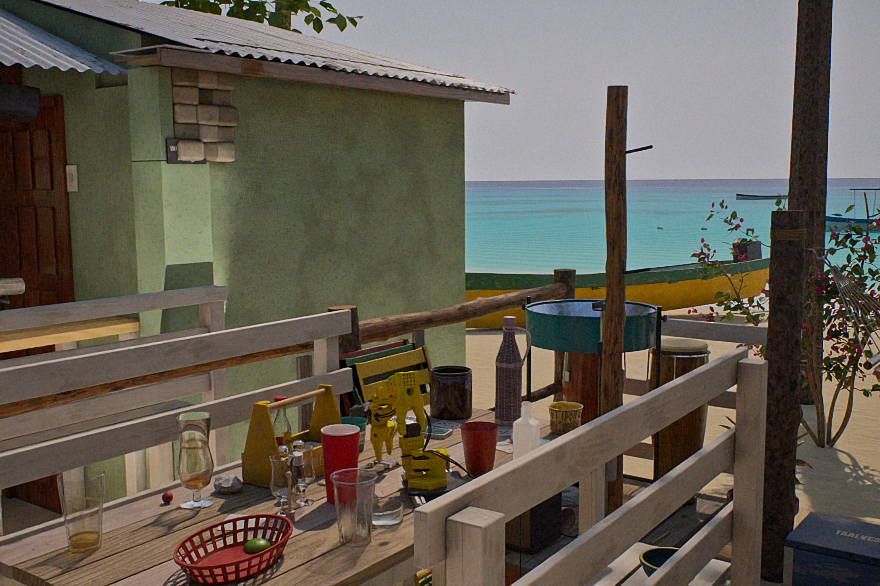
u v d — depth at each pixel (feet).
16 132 14.623
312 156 14.915
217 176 13.372
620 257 10.707
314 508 6.647
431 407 9.158
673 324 14.730
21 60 11.794
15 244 14.978
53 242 14.336
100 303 10.448
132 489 13.426
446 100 17.756
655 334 12.973
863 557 10.536
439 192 17.766
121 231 13.325
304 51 15.333
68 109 13.782
